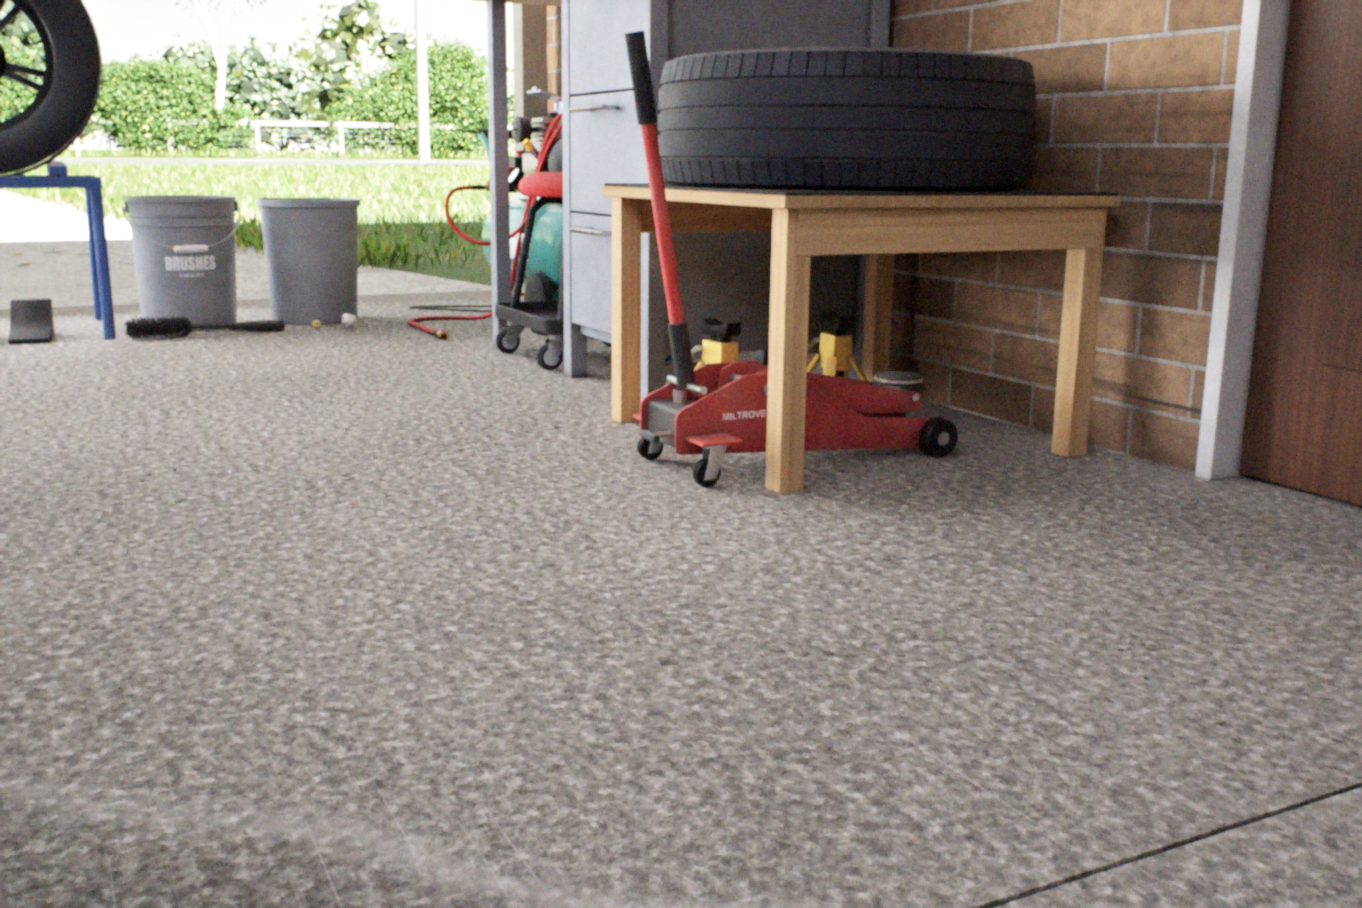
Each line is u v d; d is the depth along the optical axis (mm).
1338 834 936
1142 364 2113
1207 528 1733
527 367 3012
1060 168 2238
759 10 2473
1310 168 1855
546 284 3519
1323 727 1117
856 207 1830
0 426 2299
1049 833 936
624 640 1307
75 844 904
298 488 1890
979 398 2491
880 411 2108
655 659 1258
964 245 1946
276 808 960
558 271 3469
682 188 2053
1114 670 1241
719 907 839
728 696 1172
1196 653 1286
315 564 1538
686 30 2413
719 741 1081
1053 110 2240
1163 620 1379
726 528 1709
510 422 2381
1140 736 1097
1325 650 1297
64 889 848
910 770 1032
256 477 1952
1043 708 1153
